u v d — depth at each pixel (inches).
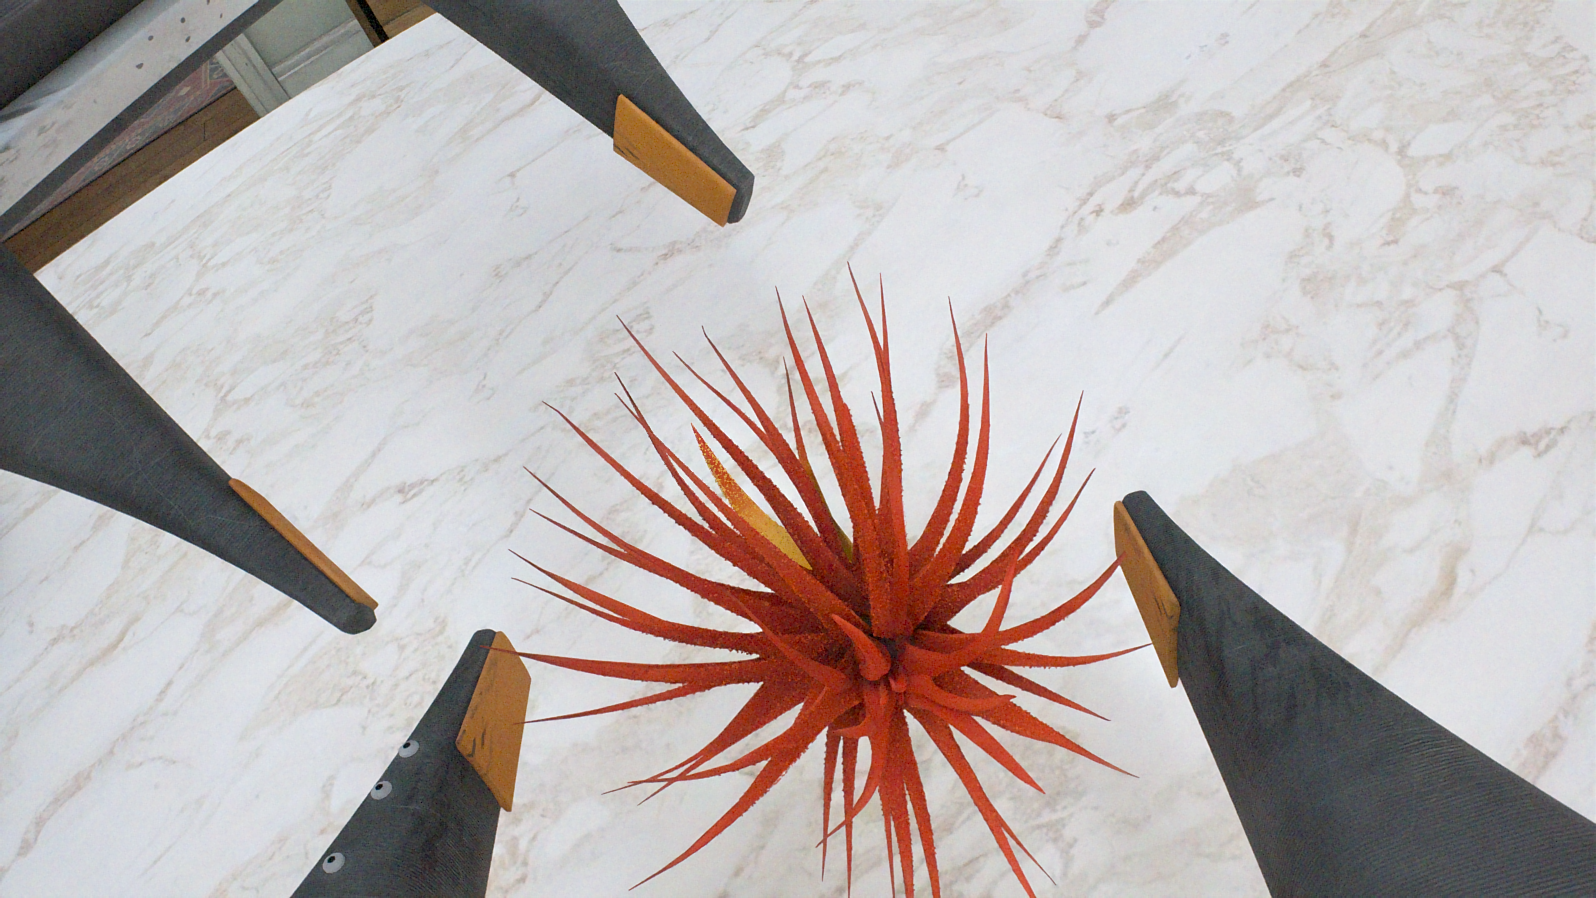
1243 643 3.39
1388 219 12.90
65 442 3.64
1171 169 14.33
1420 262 12.37
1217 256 13.22
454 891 3.65
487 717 4.31
